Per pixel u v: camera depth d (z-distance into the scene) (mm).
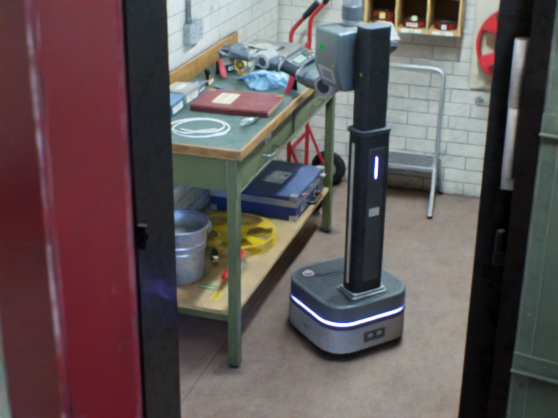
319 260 4712
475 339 2584
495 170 2394
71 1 911
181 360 3879
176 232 4048
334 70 3573
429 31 5030
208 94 3994
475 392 2643
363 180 3668
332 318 3819
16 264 953
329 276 4025
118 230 1072
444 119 5356
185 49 4241
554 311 2370
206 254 4189
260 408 3587
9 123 894
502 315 2441
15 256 949
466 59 5197
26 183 913
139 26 2624
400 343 4018
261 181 4636
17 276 958
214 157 3495
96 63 974
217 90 4048
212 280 3970
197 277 3951
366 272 3833
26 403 1018
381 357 3917
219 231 4303
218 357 3903
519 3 2230
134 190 2736
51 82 896
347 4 3576
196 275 3941
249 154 3621
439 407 3606
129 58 2592
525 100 2225
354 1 3567
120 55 1022
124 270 1101
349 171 3703
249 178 3659
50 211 925
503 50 2280
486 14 5058
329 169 4863
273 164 4846
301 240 4917
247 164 3614
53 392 1001
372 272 3850
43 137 896
